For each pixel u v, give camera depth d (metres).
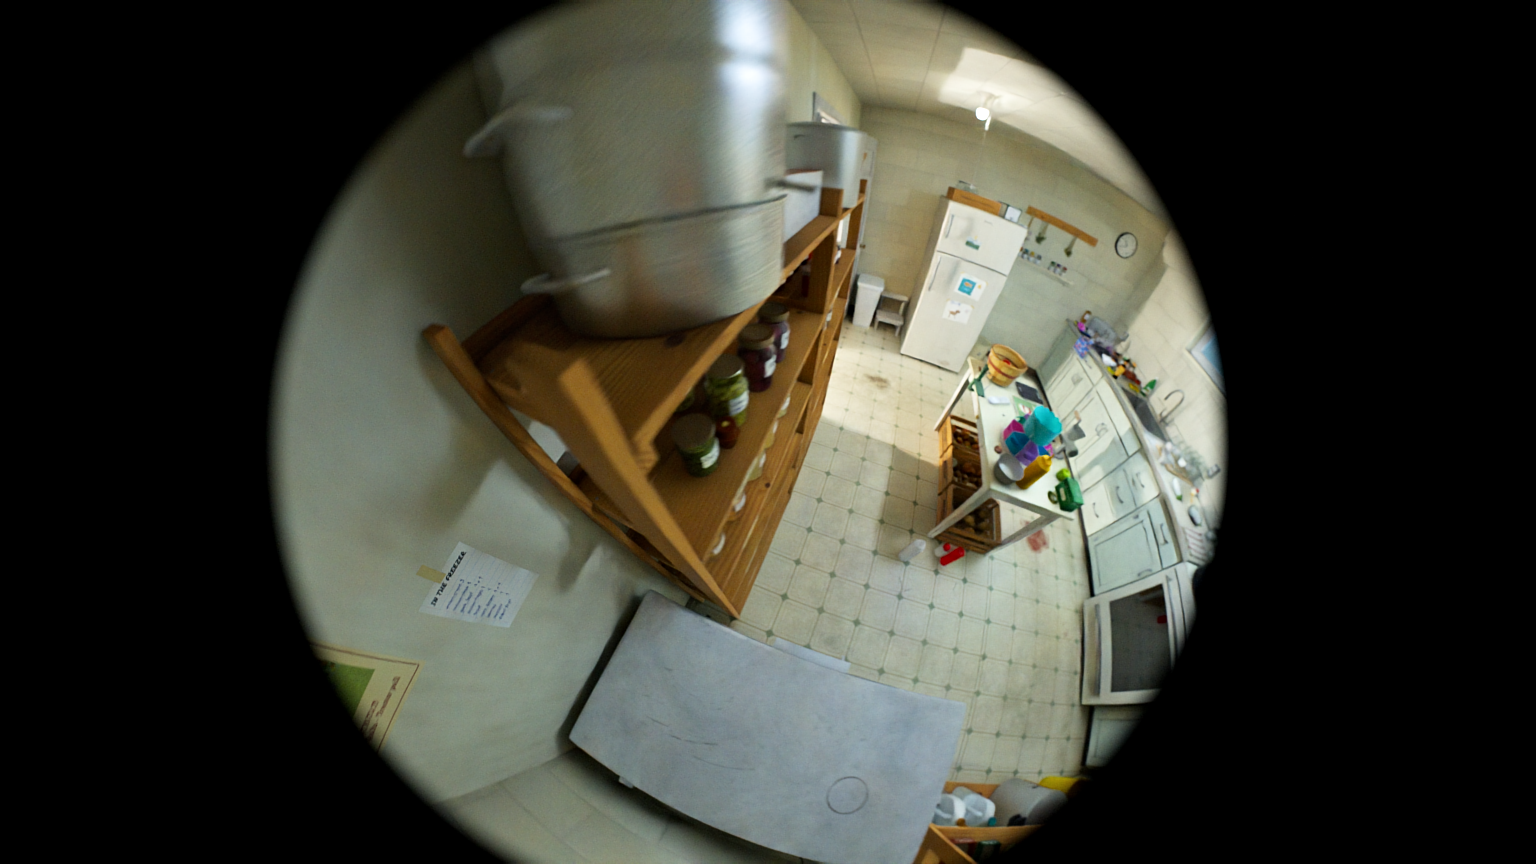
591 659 0.695
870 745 0.537
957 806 0.555
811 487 1.995
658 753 0.543
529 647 0.453
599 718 0.590
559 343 0.265
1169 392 1.049
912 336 2.670
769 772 0.514
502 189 0.208
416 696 0.205
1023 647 1.181
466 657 0.306
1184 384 0.888
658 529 0.275
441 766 0.207
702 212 0.181
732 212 0.190
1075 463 1.793
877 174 2.118
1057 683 0.974
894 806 0.411
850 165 0.601
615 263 0.193
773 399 0.622
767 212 0.216
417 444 0.223
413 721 0.187
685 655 0.722
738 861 0.392
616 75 0.089
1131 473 1.136
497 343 0.283
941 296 2.222
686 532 0.451
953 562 1.597
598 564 0.645
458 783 0.228
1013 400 1.435
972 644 1.268
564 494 0.469
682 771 0.514
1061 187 1.285
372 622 0.165
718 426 0.515
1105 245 1.346
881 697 0.619
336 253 0.086
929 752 0.494
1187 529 0.601
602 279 0.203
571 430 0.164
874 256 2.814
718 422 0.521
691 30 0.078
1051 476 1.113
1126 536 1.061
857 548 1.718
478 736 0.307
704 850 0.411
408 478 0.217
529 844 0.211
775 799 0.463
